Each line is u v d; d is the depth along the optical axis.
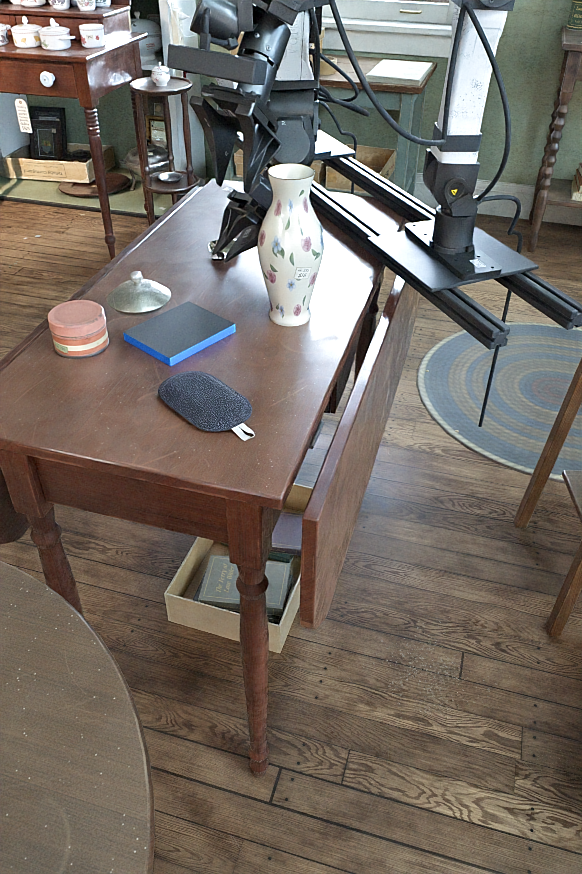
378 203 1.393
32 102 3.580
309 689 1.386
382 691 1.384
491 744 1.301
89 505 0.922
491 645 1.467
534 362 2.292
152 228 1.339
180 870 1.133
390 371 1.207
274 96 1.067
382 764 1.271
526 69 2.882
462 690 1.387
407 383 2.201
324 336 1.001
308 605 0.843
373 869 1.137
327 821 1.194
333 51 3.047
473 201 1.048
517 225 3.171
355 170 1.455
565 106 2.594
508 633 1.490
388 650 1.456
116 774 0.551
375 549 1.670
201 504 0.858
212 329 0.987
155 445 0.812
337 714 1.346
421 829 1.185
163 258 1.192
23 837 0.514
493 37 0.924
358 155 3.144
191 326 0.993
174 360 0.938
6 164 3.471
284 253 0.937
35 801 0.534
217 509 0.855
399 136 2.740
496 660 1.439
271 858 1.148
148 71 3.322
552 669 1.424
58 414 0.856
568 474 1.556
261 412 0.862
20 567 1.618
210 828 1.184
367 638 1.478
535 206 2.842
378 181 1.401
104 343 0.965
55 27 2.423
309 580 0.814
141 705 1.356
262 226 0.950
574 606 1.546
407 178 3.051
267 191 1.000
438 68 2.972
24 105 2.572
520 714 1.348
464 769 1.265
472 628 1.499
